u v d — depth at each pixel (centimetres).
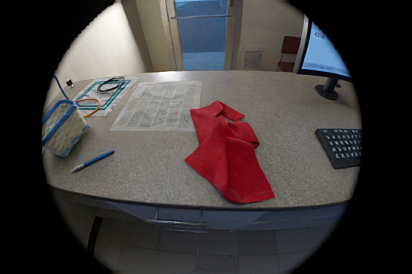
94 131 48.6
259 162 37.6
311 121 46.5
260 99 55.4
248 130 42.7
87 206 95.2
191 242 100.8
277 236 99.2
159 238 103.1
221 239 101.2
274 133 43.8
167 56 203.8
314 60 40.4
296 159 37.5
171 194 33.3
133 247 98.6
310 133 43.1
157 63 212.7
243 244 98.0
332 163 35.2
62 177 36.7
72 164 39.7
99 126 50.2
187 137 44.5
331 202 29.1
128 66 151.5
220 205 31.2
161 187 34.5
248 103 54.1
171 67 216.5
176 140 44.0
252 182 33.8
